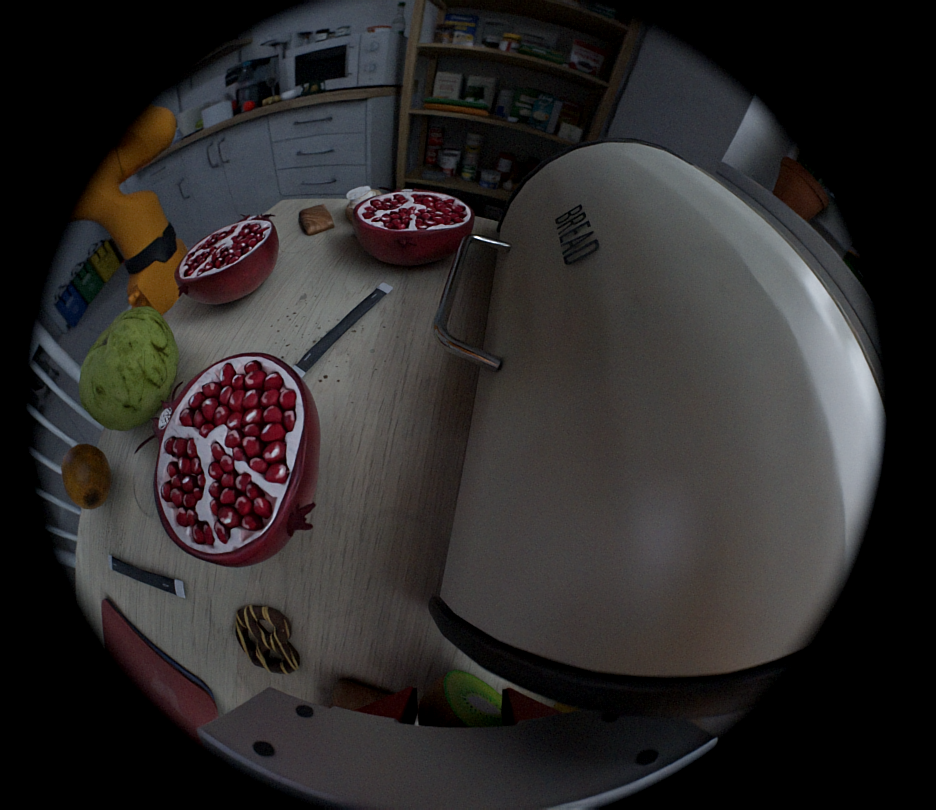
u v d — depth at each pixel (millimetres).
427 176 945
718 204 76
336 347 192
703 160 230
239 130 543
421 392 185
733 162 175
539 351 112
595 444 74
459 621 86
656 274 79
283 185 842
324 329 198
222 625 93
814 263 90
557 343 105
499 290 193
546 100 599
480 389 168
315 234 258
